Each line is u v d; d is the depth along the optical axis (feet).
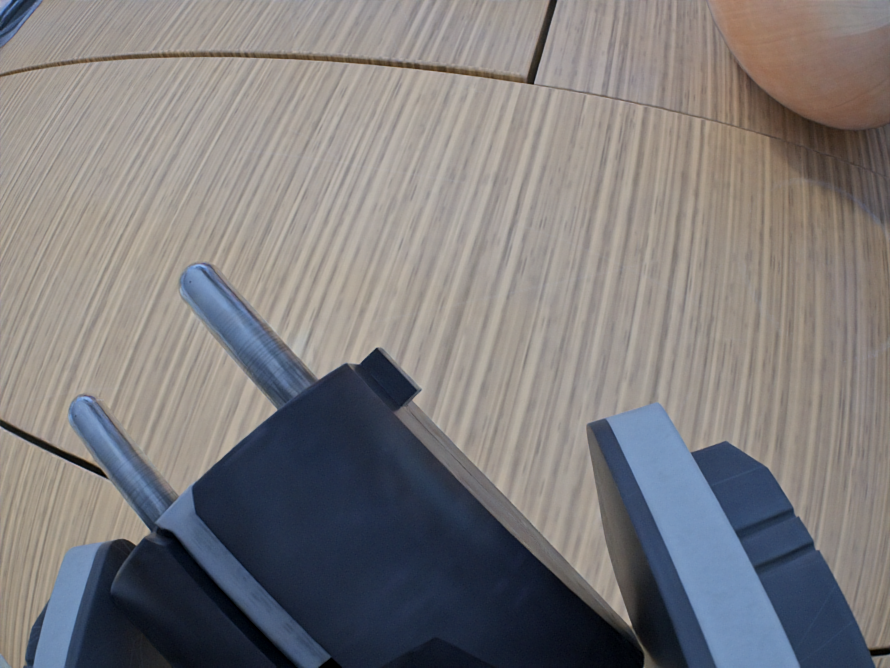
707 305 0.519
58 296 0.592
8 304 0.598
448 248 0.562
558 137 0.596
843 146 0.567
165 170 0.634
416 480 0.168
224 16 0.726
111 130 0.672
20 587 0.481
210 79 0.680
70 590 0.185
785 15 0.432
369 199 0.590
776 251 0.531
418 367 0.524
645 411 0.192
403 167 0.599
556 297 0.535
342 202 0.592
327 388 0.170
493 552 0.167
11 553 0.494
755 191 0.555
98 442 0.206
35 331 0.580
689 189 0.562
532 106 0.613
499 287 0.543
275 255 0.578
